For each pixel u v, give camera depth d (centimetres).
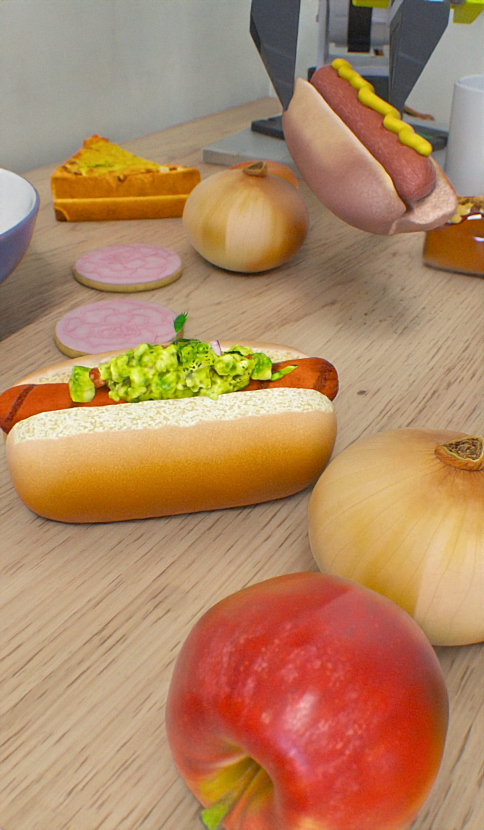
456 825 23.9
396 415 42.6
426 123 90.6
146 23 88.1
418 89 100.5
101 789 24.8
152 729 26.5
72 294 55.0
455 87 68.9
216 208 54.4
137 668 28.6
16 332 50.2
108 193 65.9
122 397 33.1
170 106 95.6
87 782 24.9
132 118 90.8
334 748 18.9
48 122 80.9
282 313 52.8
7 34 73.8
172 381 32.5
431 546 26.0
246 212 53.9
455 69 97.0
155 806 24.3
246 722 19.5
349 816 19.1
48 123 81.0
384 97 80.1
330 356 48.0
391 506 26.9
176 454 32.1
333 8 74.8
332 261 60.3
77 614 30.7
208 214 54.6
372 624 21.1
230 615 21.7
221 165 81.2
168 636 29.9
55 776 25.1
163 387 32.4
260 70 108.5
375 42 77.4
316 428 33.4
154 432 32.0
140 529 34.8
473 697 27.7
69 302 53.9
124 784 24.9
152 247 60.2
